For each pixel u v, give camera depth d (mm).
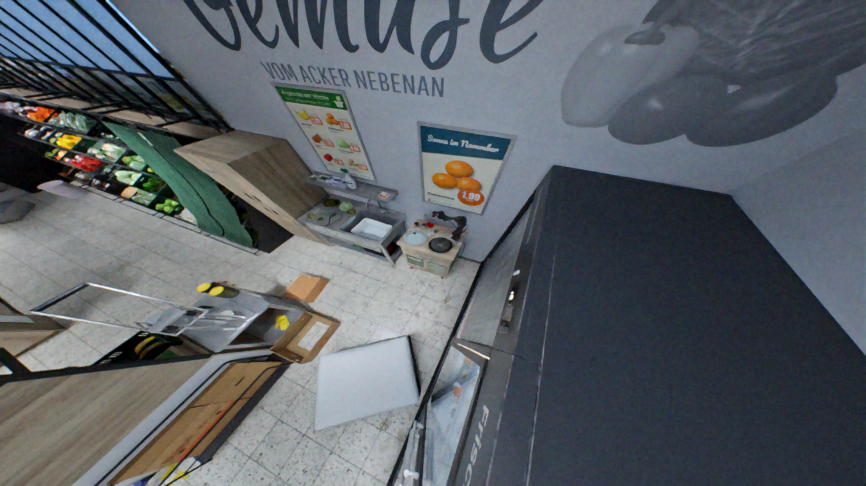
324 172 2133
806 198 713
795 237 695
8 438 804
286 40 1064
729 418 410
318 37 996
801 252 667
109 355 1349
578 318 544
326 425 1417
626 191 957
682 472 359
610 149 985
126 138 2035
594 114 884
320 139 1668
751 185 889
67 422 933
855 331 521
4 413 771
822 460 372
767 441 388
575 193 940
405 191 1921
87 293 2480
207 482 1489
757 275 645
